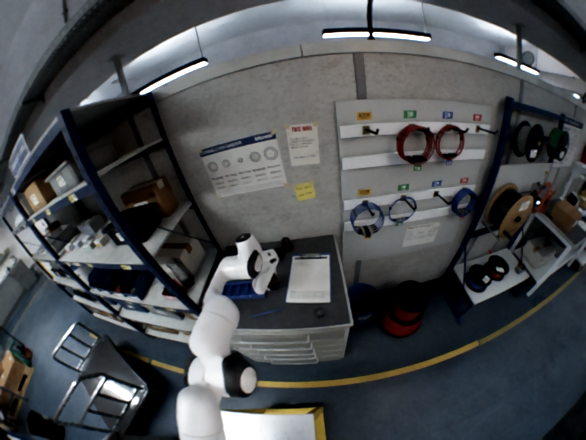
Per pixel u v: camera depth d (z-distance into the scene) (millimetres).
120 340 1450
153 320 1189
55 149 494
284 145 891
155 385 1086
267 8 1653
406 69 644
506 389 533
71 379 819
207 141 868
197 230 1222
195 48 2398
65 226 1019
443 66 601
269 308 832
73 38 260
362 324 1447
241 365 352
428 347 1134
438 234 1221
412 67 633
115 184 991
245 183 1007
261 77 701
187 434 192
